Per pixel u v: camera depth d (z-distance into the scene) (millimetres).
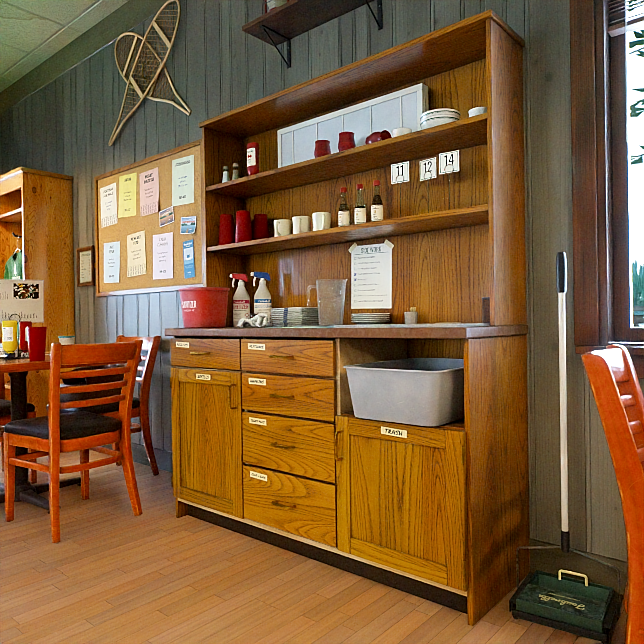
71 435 2473
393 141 2081
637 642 1135
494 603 1806
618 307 1905
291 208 2776
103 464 2578
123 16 3776
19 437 2589
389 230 2240
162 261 3501
